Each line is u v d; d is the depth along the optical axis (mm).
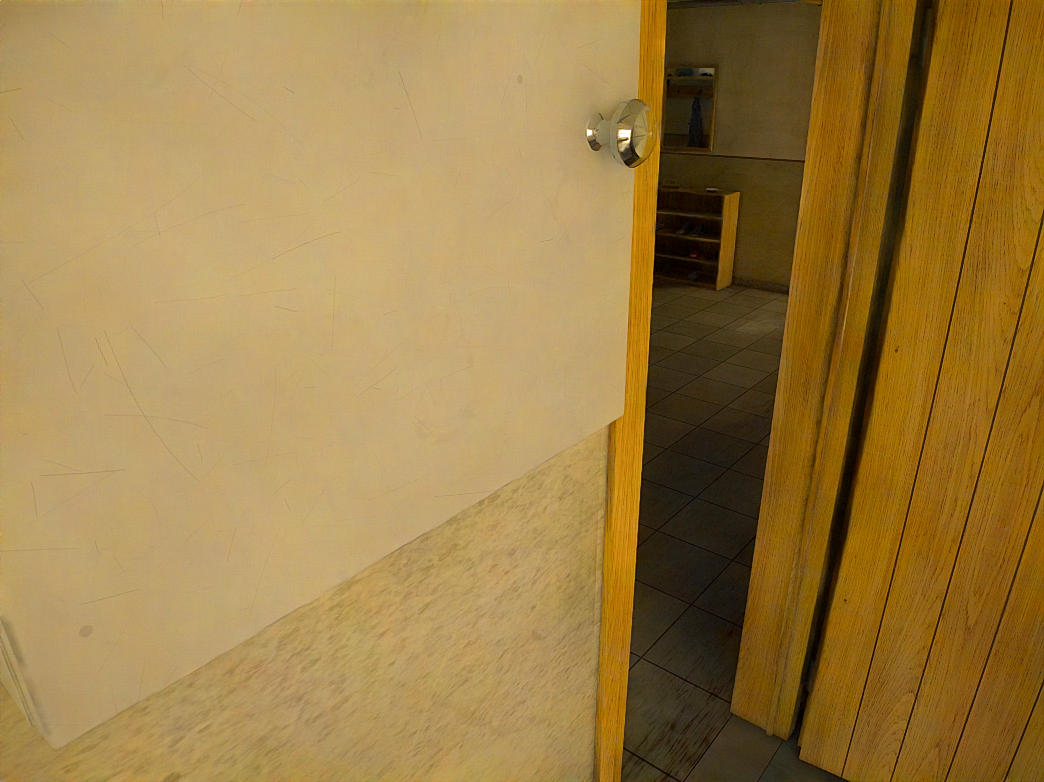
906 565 1570
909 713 1677
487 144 328
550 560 759
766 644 1917
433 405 343
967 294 1334
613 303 444
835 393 1592
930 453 1466
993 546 1450
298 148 256
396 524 343
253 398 267
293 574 302
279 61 242
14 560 215
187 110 223
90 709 245
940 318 1375
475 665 699
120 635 247
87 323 216
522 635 753
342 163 272
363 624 564
